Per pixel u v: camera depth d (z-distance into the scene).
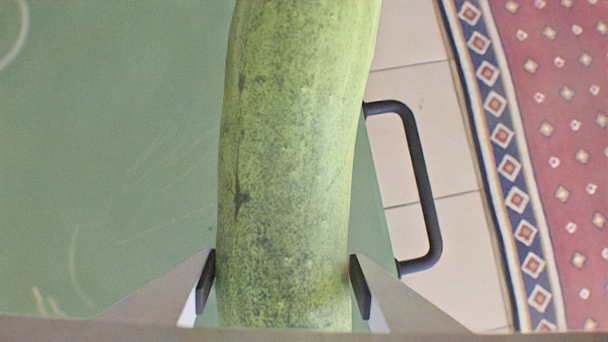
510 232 0.888
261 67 0.138
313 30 0.136
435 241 0.332
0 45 0.325
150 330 0.070
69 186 0.315
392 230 0.888
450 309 0.876
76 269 0.309
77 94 0.323
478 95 0.918
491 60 0.930
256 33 0.140
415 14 0.945
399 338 0.071
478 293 0.883
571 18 0.959
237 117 0.142
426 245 0.888
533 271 0.881
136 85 0.326
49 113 0.321
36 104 0.321
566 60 0.945
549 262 0.888
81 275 0.308
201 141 0.324
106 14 0.332
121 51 0.329
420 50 0.936
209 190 0.320
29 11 0.329
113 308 0.114
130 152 0.320
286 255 0.134
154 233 0.315
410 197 0.898
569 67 0.944
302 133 0.137
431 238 0.333
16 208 0.312
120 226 0.314
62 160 0.317
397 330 0.110
